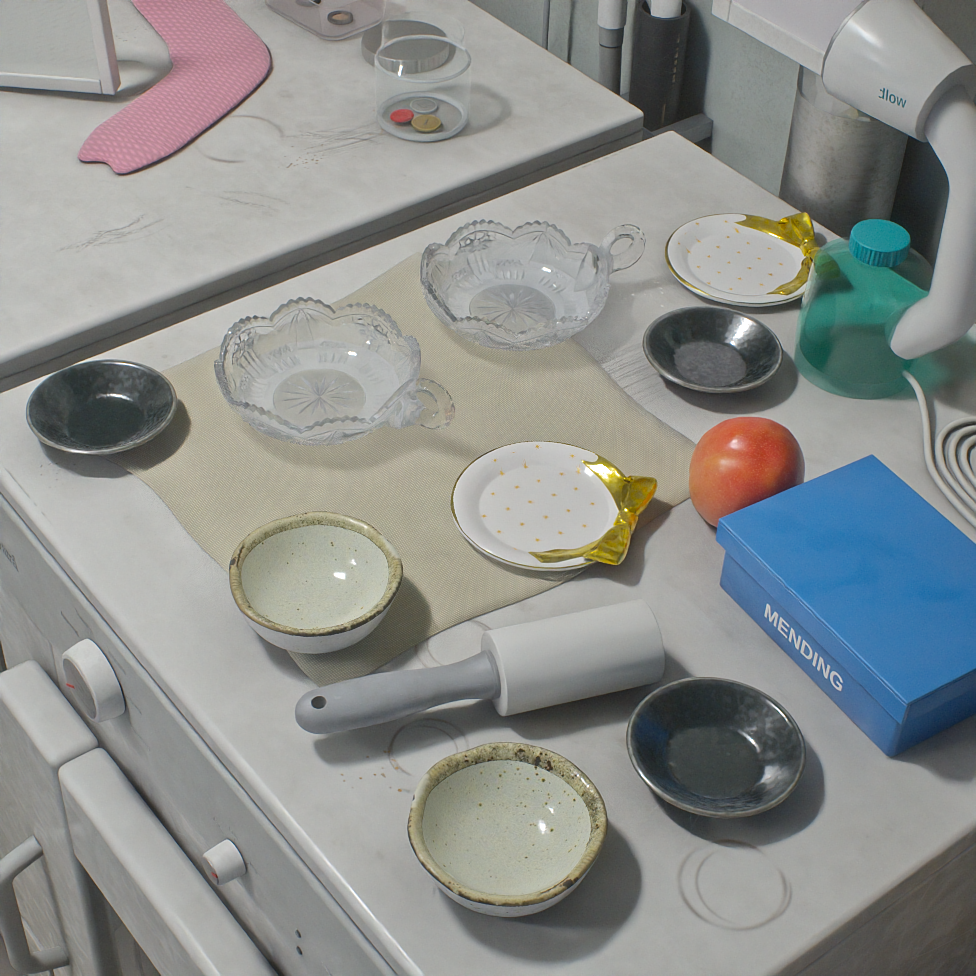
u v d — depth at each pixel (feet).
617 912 3.114
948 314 3.946
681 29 5.368
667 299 4.515
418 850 3.045
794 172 4.876
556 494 3.909
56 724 4.126
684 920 3.107
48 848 4.471
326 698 3.309
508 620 3.641
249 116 5.124
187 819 3.802
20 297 4.422
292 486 3.924
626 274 4.592
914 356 4.122
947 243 3.858
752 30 4.619
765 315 4.479
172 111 5.073
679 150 5.070
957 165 3.745
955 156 3.741
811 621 3.445
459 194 4.926
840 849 3.234
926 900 3.338
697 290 4.485
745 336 4.333
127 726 3.847
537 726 3.430
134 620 3.603
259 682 3.489
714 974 3.026
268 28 5.537
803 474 3.784
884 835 3.262
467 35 5.548
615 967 3.030
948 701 3.382
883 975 3.439
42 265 4.529
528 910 3.011
